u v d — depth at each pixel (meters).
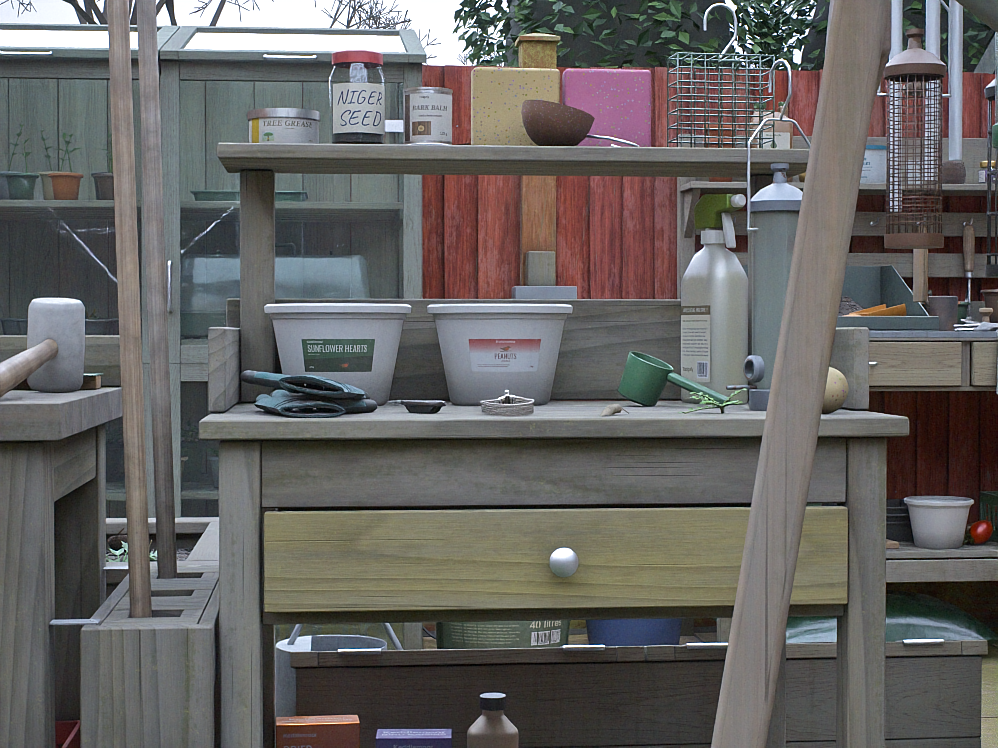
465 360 2.237
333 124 2.240
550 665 2.519
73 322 2.138
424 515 1.905
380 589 1.902
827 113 0.711
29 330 2.142
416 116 2.236
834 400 2.007
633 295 5.153
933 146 2.312
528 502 1.936
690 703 2.539
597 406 2.237
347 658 2.489
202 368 4.379
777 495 0.717
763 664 0.720
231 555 1.902
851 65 0.709
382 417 1.937
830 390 2.004
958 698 2.577
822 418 1.945
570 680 2.522
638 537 1.928
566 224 5.130
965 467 5.262
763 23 10.733
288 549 1.892
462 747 2.509
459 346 2.238
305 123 2.272
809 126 5.198
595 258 5.138
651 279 5.166
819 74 5.199
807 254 0.713
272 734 2.344
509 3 11.466
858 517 1.967
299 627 3.208
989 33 10.549
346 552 1.898
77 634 2.292
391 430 1.898
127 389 1.948
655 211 5.149
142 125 2.255
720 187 4.934
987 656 4.767
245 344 2.329
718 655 2.539
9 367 1.903
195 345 4.377
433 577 1.907
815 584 1.948
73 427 1.928
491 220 5.110
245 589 1.904
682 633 5.096
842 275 0.714
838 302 0.715
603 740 2.528
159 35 4.673
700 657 2.536
